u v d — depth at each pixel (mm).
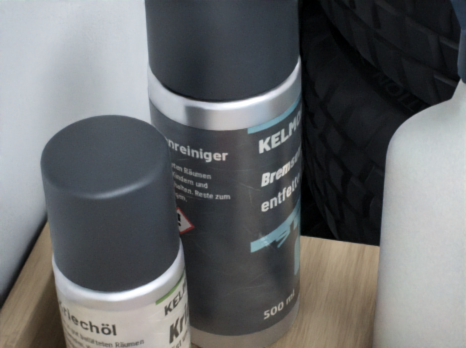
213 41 446
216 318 542
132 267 433
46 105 572
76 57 605
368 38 930
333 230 1117
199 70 455
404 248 481
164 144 429
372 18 910
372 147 985
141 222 422
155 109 485
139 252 430
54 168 420
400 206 471
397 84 988
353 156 1018
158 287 445
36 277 533
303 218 1245
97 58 639
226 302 534
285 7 451
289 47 465
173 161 492
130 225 421
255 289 531
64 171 419
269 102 469
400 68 910
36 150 567
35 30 545
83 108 627
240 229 506
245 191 492
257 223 506
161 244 436
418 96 908
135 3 694
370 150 989
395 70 912
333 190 1081
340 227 1094
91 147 429
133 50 702
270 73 462
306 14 1112
